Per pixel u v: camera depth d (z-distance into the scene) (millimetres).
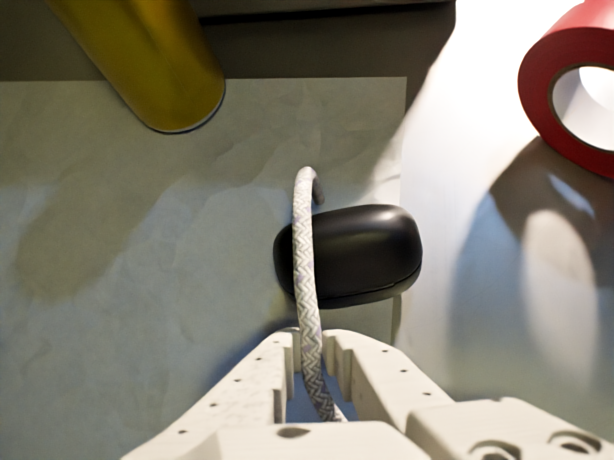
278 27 283
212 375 211
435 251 216
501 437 59
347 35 272
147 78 219
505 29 256
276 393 96
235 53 281
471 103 242
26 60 307
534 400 187
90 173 264
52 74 299
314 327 123
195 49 226
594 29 165
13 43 316
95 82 290
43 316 235
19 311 238
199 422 83
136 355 220
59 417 215
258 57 277
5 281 246
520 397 188
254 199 241
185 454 64
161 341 221
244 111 263
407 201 228
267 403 90
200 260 233
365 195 232
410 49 261
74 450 208
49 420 215
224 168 251
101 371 220
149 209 249
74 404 216
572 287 201
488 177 226
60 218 256
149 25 199
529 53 193
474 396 191
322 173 240
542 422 62
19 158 277
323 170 241
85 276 240
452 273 211
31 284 243
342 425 63
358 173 237
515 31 255
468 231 217
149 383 214
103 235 247
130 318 227
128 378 216
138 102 236
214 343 216
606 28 161
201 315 222
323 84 261
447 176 229
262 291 222
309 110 256
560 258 206
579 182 217
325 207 233
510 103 239
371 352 111
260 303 220
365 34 270
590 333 193
